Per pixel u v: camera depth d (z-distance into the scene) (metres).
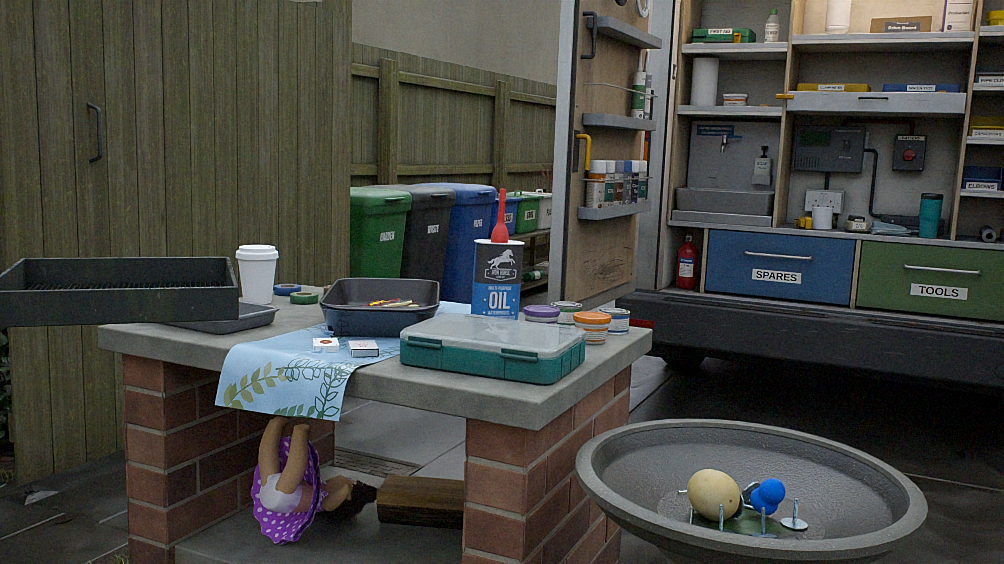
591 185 2.979
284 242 3.677
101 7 2.750
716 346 3.640
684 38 3.738
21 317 0.698
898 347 3.338
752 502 1.247
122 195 2.895
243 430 1.801
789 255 3.626
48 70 2.604
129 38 2.858
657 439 1.427
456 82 6.947
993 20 3.331
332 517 1.756
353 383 1.366
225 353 1.473
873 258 3.489
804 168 3.799
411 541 1.712
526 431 1.279
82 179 2.748
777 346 3.533
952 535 2.711
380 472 3.049
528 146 8.483
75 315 0.711
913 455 3.434
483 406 1.270
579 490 1.526
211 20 3.176
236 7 3.285
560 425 1.405
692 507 1.278
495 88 7.612
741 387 4.338
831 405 4.083
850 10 3.549
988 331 3.266
